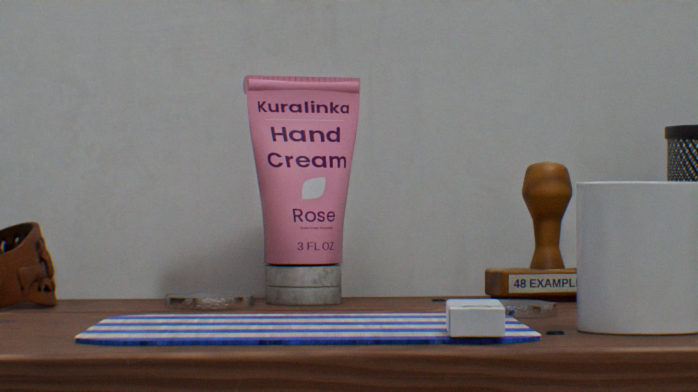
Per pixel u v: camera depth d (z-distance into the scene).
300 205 1.091
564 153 1.205
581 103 1.208
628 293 0.843
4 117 1.156
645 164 1.212
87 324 0.930
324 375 0.763
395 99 1.191
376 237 1.186
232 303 1.046
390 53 1.191
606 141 1.209
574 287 1.112
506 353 0.774
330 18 1.187
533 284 1.106
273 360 0.761
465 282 1.193
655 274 0.842
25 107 1.158
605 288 0.848
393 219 1.188
